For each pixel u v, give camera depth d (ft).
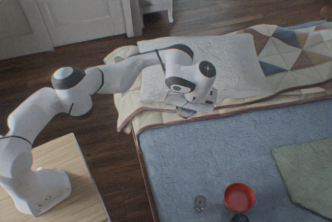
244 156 4.947
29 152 3.392
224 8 10.745
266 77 5.655
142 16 9.972
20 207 4.121
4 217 4.161
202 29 10.107
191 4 10.968
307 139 5.076
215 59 5.342
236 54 5.435
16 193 3.841
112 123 7.975
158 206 4.653
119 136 7.725
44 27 9.114
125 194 6.800
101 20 9.535
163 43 5.646
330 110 5.419
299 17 10.273
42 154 4.729
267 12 10.508
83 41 9.992
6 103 8.536
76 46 9.858
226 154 4.975
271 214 4.374
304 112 5.410
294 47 6.107
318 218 4.314
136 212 6.548
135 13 9.447
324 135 5.118
